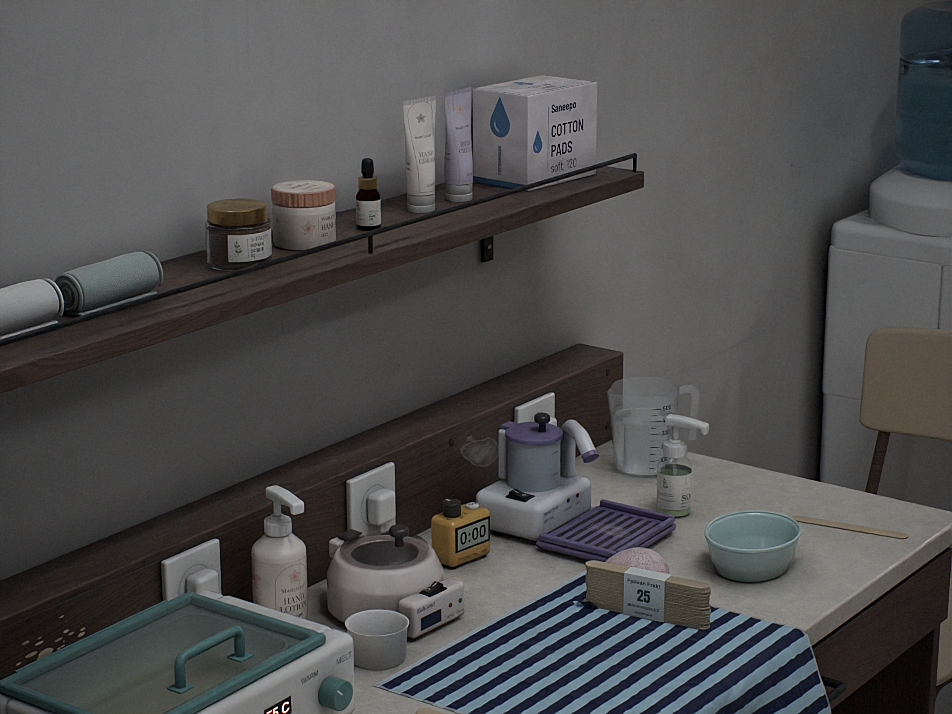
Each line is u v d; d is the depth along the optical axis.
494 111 2.551
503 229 2.429
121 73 2.125
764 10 3.193
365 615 2.227
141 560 2.157
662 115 3.002
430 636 2.264
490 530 2.565
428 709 2.090
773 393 3.441
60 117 2.068
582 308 2.916
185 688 1.849
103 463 2.200
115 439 2.209
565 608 2.331
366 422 2.558
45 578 2.107
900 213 3.373
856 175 3.553
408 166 2.421
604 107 2.873
